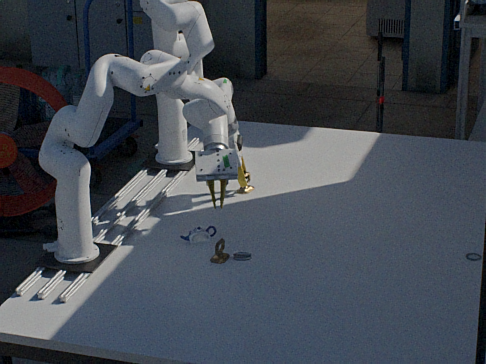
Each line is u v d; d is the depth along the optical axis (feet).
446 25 22.399
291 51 26.167
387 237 10.807
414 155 12.793
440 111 21.900
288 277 10.097
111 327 9.359
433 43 22.624
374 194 11.787
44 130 16.836
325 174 12.344
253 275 10.155
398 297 9.688
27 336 9.268
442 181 12.057
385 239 10.767
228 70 24.429
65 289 9.870
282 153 12.980
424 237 10.782
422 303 9.576
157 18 11.626
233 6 23.843
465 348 8.877
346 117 21.743
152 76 9.976
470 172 12.268
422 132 20.833
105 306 9.700
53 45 23.986
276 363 8.757
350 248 10.608
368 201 11.622
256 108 22.412
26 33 25.874
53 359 9.306
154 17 11.671
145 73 9.922
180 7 11.530
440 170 12.349
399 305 9.556
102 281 10.137
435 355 8.794
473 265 10.204
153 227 11.187
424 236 10.802
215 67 24.511
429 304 9.556
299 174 12.367
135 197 11.743
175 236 10.976
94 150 18.443
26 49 26.031
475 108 22.002
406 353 8.835
